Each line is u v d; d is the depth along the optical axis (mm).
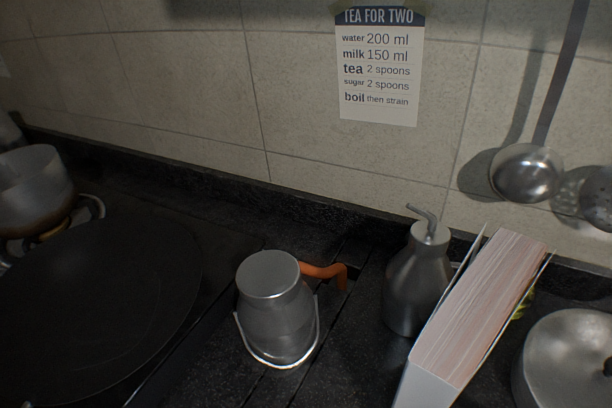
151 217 475
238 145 607
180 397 400
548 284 465
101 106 730
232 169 658
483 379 393
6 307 369
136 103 665
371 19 374
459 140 419
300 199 593
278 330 361
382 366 418
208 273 456
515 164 345
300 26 417
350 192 557
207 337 438
